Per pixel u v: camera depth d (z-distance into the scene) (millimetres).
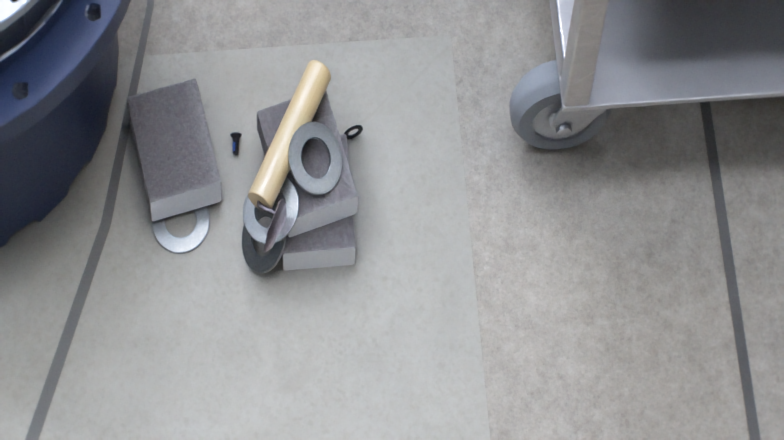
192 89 2113
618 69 2018
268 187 2013
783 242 2108
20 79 1860
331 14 2187
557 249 2094
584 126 2089
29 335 2033
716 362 2054
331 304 2060
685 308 2075
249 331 2045
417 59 2171
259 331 2046
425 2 2198
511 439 2014
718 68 2023
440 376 2035
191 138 2088
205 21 2178
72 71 1867
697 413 2033
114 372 2022
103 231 2079
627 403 2033
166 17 2178
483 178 2121
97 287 2056
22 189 2020
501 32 2188
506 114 2151
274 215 1997
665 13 2045
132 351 2032
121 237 2078
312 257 2059
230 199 2099
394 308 2061
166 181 2066
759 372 2052
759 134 2154
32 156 1995
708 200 2122
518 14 2197
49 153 2017
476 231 2098
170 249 2073
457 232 2096
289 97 2147
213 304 2054
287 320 2051
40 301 2048
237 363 2032
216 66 2157
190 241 2077
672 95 2010
